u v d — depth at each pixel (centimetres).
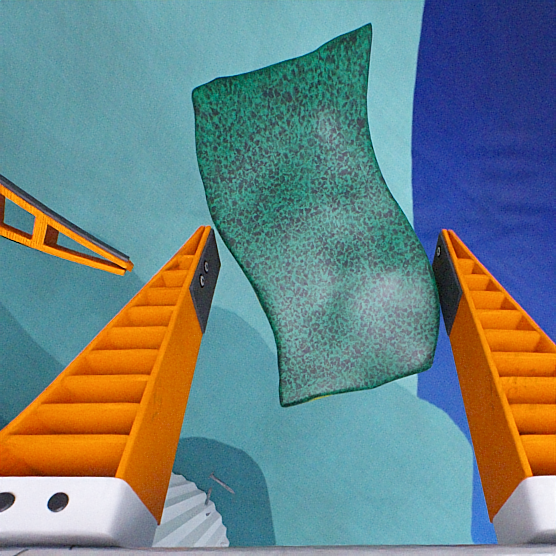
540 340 11.5
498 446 10.0
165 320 11.9
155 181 39.4
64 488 8.1
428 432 41.6
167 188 39.4
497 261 38.4
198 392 42.7
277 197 13.9
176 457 44.1
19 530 7.6
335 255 14.3
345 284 14.5
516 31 35.6
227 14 37.0
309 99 13.2
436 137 36.9
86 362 10.6
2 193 10.8
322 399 41.8
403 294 14.4
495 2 35.5
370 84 36.6
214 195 13.9
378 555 6.9
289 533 44.6
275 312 14.7
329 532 44.2
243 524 44.8
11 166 40.4
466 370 12.4
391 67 36.4
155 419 10.0
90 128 39.2
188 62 37.7
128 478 8.6
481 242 38.2
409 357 14.9
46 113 39.4
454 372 40.4
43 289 42.1
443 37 35.9
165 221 40.0
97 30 38.1
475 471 41.9
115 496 8.2
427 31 35.9
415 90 36.5
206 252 13.7
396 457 42.3
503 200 37.4
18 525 7.7
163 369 10.5
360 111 13.3
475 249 38.3
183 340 11.9
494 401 10.3
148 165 39.2
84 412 9.5
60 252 11.5
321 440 42.6
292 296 14.6
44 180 40.3
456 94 36.3
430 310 14.6
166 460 10.7
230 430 43.1
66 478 8.3
